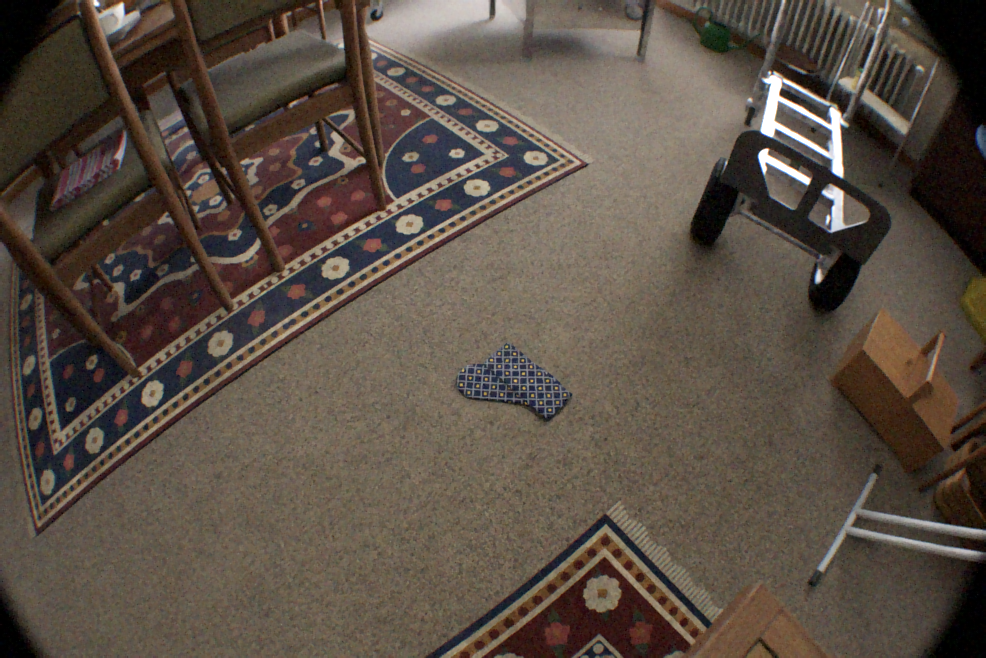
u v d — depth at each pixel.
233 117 0.921
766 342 1.180
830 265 1.070
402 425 1.067
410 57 1.934
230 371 1.121
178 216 0.934
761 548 0.905
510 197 1.421
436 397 1.102
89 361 1.127
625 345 1.173
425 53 1.958
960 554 0.555
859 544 0.878
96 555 0.850
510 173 1.480
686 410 1.084
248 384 1.111
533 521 0.960
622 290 1.258
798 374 1.129
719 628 0.396
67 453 0.975
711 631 0.404
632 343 1.176
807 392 1.101
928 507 0.897
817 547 0.890
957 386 1.092
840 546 0.883
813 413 1.070
